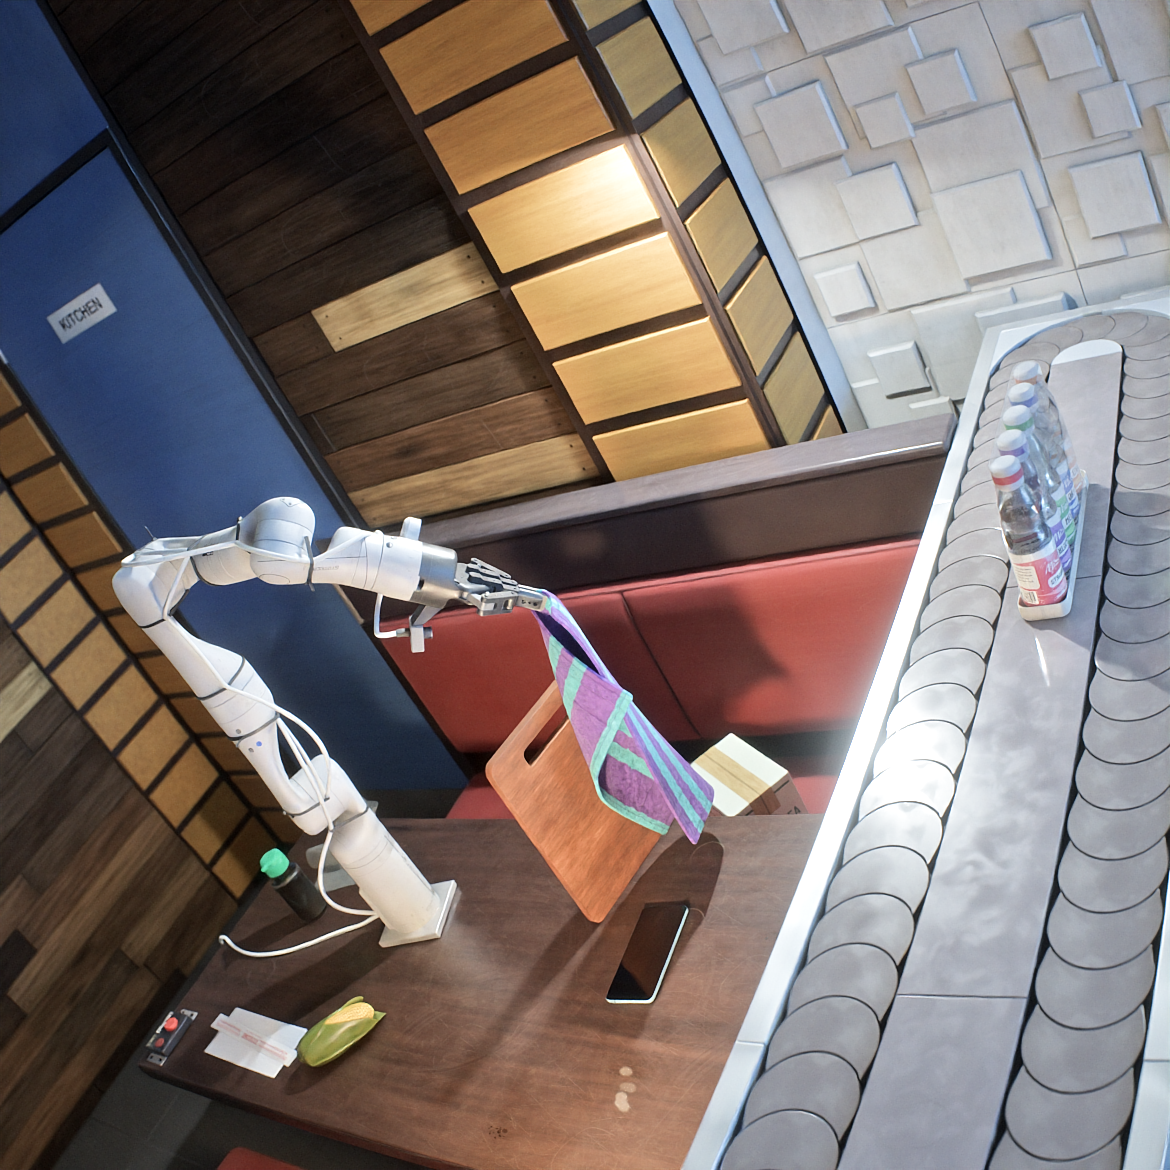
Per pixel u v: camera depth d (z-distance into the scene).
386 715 2.993
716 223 1.849
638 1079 1.402
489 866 1.917
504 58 1.672
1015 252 1.865
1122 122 1.637
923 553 1.482
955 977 0.937
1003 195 1.809
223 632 3.083
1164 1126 0.724
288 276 2.169
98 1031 3.107
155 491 2.806
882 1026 0.949
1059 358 1.727
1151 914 0.886
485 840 1.983
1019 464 1.176
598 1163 1.317
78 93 2.070
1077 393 1.616
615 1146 1.328
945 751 1.177
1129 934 0.882
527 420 2.159
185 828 3.458
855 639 1.927
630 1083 1.403
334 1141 2.550
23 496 3.080
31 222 2.368
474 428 2.227
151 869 3.349
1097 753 1.064
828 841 1.151
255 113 1.951
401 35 1.721
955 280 1.964
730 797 1.979
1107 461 1.441
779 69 1.854
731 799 1.973
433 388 2.209
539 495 2.271
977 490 1.547
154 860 3.363
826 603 1.905
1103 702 1.114
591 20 1.621
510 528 2.160
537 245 1.874
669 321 1.880
